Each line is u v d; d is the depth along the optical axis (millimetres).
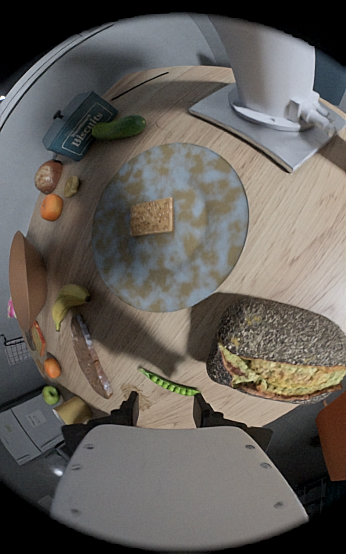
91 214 241
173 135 174
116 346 243
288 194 135
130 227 196
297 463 682
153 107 179
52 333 347
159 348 210
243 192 135
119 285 204
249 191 151
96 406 312
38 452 491
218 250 157
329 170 108
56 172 271
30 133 229
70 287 233
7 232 417
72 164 267
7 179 282
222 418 97
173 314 197
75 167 262
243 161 148
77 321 258
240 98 108
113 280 206
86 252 250
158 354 212
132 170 184
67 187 243
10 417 560
